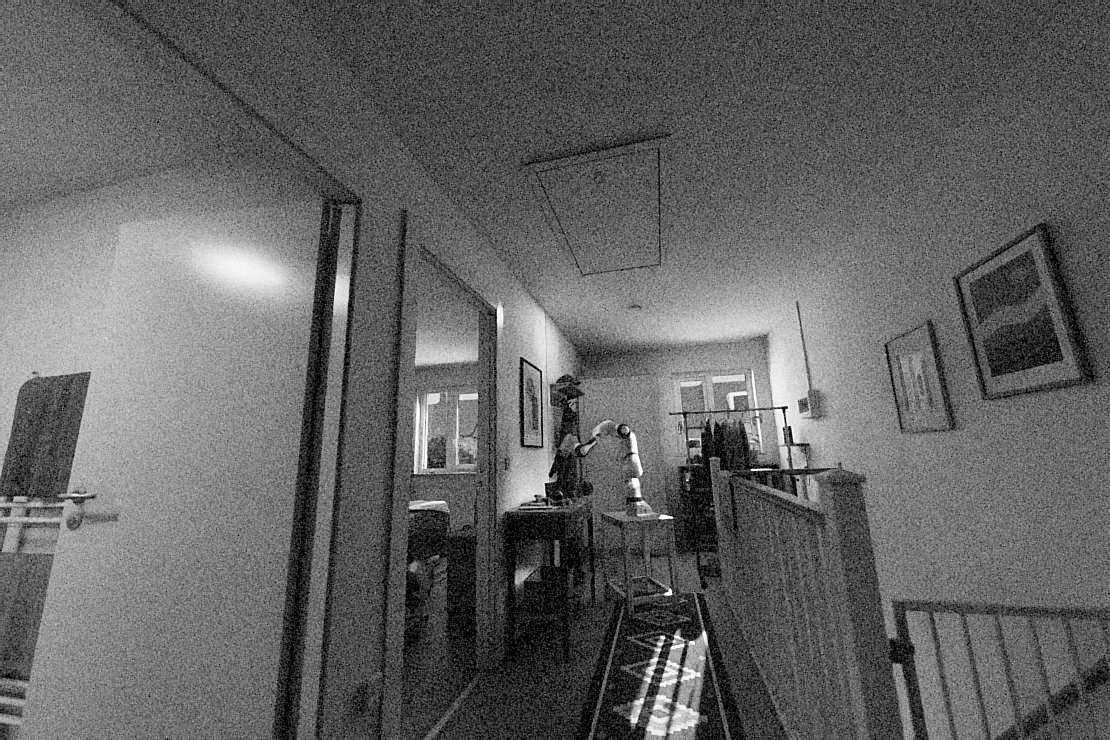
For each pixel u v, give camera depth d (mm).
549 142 1767
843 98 1592
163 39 862
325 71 1312
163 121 1594
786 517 1428
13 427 1593
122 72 1392
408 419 1578
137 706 1146
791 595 1479
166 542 1231
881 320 2431
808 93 1564
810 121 1699
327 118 1305
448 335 4484
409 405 1592
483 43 1335
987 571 1767
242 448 1257
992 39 1378
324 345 1339
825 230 2562
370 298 1440
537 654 2319
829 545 998
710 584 3428
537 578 2697
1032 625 860
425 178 1870
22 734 1176
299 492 1221
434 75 1441
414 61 1388
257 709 1101
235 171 1744
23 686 1368
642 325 4358
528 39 1327
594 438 3008
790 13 1274
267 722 1091
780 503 1428
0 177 1867
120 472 1299
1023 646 1613
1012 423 1584
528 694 1933
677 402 5290
